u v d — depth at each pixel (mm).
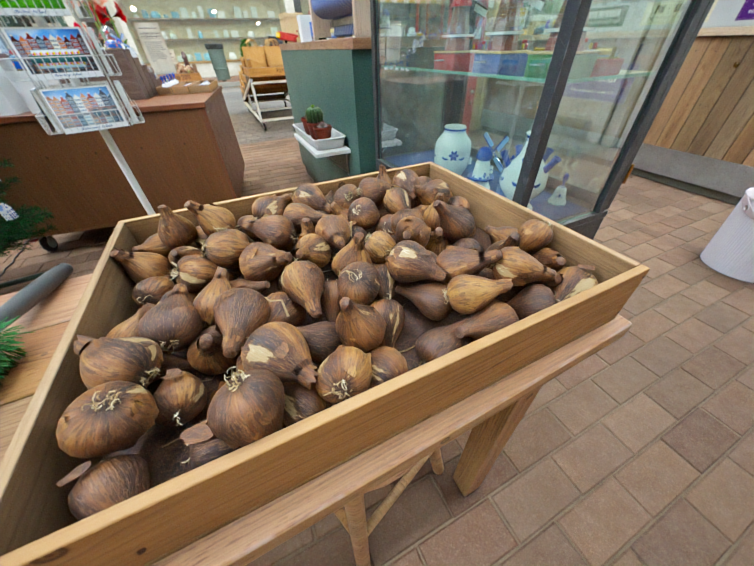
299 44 1601
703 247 1534
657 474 742
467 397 266
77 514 165
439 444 247
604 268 322
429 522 680
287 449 176
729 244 1315
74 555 143
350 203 452
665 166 2153
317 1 1271
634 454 781
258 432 169
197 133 1493
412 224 335
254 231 375
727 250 1325
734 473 739
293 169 2675
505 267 286
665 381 942
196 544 192
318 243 343
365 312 238
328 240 351
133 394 191
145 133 1427
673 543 639
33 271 1510
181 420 223
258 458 167
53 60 740
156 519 157
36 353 318
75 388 223
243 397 167
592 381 952
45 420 190
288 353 205
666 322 1137
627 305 1215
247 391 170
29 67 722
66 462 195
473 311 264
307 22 1576
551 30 549
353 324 231
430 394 224
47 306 377
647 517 676
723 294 1252
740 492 707
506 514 688
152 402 198
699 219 1769
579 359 307
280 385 191
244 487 179
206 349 236
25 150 1325
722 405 877
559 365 291
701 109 1904
